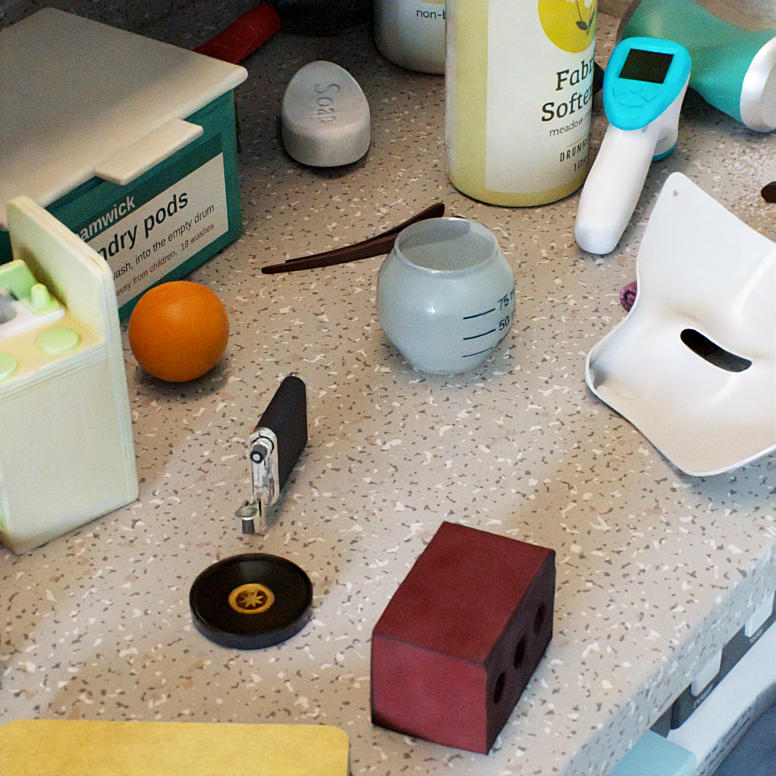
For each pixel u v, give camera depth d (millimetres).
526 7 1035
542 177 1099
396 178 1142
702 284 995
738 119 1163
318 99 1170
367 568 862
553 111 1076
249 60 1269
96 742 759
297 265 1059
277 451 875
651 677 809
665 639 823
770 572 883
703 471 893
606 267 1060
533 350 997
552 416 951
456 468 919
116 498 893
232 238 1080
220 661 816
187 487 910
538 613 803
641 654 815
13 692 802
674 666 826
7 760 751
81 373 844
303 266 1061
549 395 965
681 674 837
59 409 846
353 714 790
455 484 909
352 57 1271
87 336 847
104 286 830
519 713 789
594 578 855
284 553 871
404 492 905
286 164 1157
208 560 868
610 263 1063
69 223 954
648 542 874
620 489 904
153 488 910
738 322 985
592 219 1049
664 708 835
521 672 788
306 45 1286
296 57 1272
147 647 823
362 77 1247
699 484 907
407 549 872
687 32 1187
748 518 886
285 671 810
